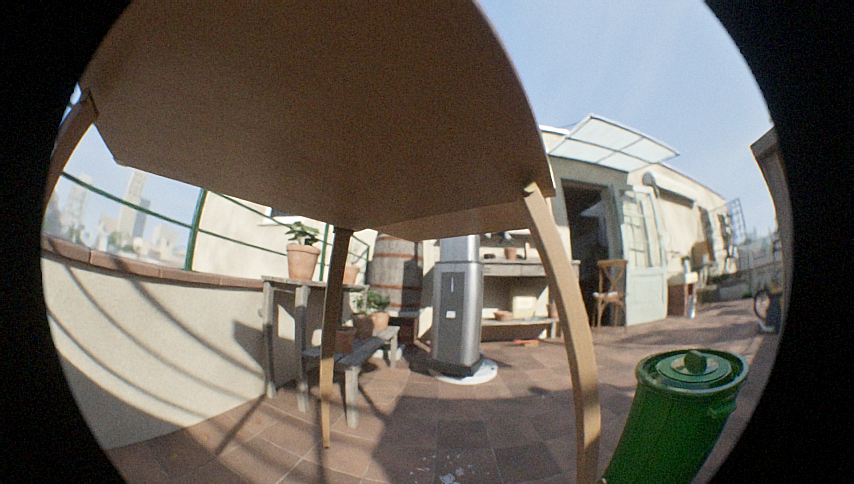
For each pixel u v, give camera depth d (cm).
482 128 13.3
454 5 5.1
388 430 62.8
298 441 45.1
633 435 15.4
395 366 135.5
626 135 147.2
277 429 47.5
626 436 17.6
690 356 14.5
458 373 105.6
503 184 21.2
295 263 83.7
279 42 6.0
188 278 41.3
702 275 165.9
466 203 27.2
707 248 156.1
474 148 15.8
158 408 16.5
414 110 12.2
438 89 10.3
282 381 83.4
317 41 6.6
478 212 32.7
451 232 45.7
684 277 152.2
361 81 9.7
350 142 15.6
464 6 5.1
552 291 17.8
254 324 72.2
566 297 15.4
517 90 9.5
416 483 35.1
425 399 91.4
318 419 61.9
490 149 15.6
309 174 20.7
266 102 10.1
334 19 5.6
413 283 193.7
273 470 27.7
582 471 9.3
